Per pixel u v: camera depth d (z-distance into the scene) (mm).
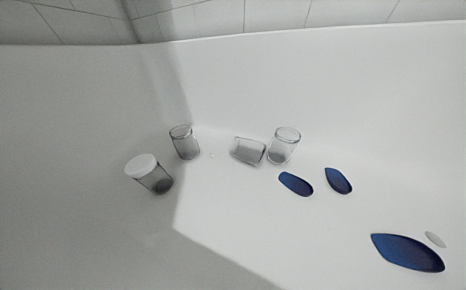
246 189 326
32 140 255
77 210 238
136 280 158
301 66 316
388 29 224
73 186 282
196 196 314
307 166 380
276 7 297
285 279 189
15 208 167
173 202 301
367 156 373
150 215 274
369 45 246
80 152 330
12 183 196
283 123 439
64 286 113
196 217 272
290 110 403
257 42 318
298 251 217
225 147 471
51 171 265
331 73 301
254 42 320
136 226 252
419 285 174
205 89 473
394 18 242
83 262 148
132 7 415
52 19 295
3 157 210
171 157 434
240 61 364
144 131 496
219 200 303
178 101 539
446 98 245
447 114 256
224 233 245
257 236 239
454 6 207
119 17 422
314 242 227
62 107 300
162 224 259
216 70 408
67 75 300
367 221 249
